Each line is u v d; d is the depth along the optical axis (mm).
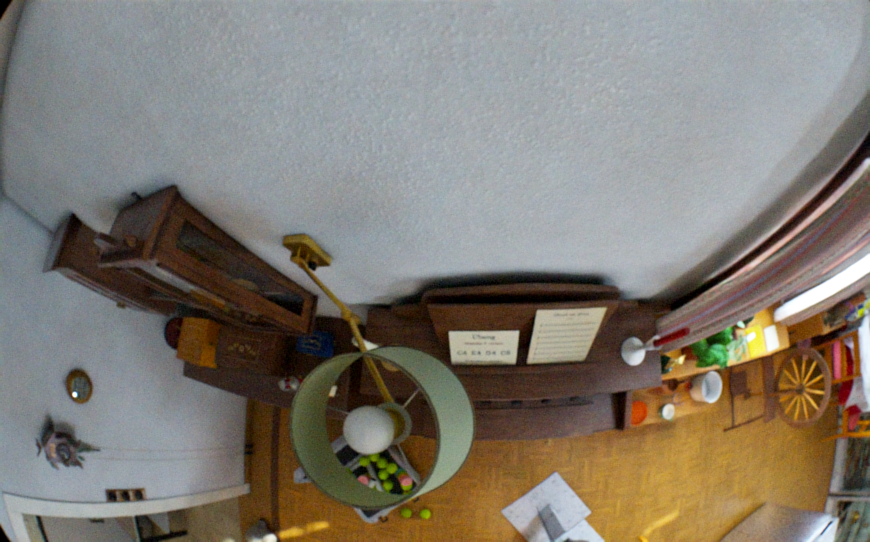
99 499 393
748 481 1003
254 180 402
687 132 261
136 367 970
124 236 291
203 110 257
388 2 178
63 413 402
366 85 265
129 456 735
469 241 579
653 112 252
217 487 1319
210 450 1383
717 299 555
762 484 919
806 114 130
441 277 761
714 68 166
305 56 222
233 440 1635
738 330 927
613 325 859
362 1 175
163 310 852
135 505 609
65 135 172
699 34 141
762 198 319
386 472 1452
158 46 150
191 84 216
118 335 880
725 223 419
